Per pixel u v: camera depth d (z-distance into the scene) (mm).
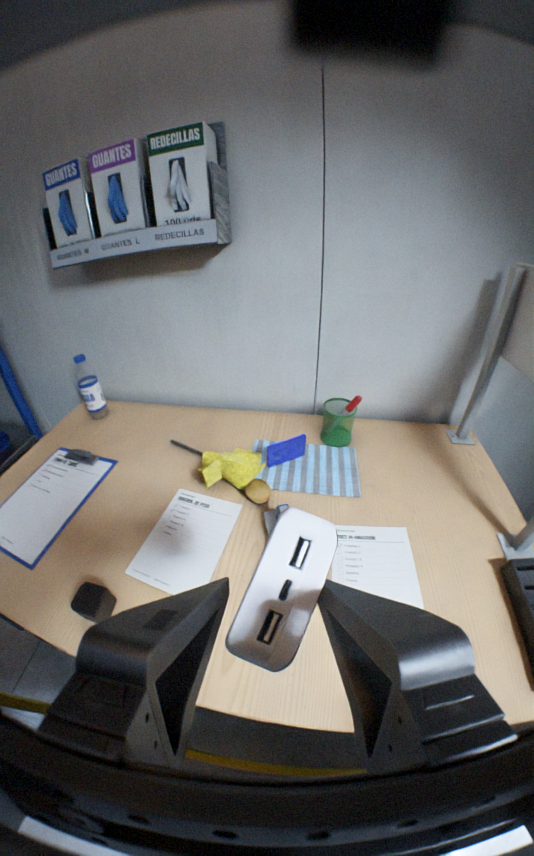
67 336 836
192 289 680
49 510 532
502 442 727
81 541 477
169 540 484
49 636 323
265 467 634
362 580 401
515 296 446
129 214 514
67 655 801
